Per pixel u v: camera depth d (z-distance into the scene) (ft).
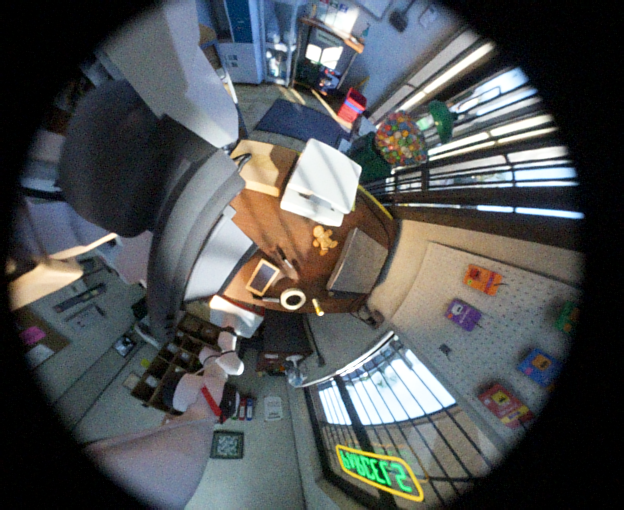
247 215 1.130
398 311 1.149
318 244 1.376
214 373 0.527
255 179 0.747
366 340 1.552
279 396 2.453
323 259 1.485
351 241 1.262
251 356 4.645
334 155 0.615
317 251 1.431
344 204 0.783
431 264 0.764
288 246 1.342
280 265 1.403
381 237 1.578
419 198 0.842
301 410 1.418
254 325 2.071
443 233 0.591
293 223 1.262
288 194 0.780
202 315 4.386
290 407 1.861
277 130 2.247
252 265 1.335
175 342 2.217
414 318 0.800
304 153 0.587
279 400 2.208
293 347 3.113
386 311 1.452
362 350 1.485
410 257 1.246
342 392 1.278
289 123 2.145
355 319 2.159
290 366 2.932
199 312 4.280
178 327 2.855
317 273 1.540
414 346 0.588
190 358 1.947
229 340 1.341
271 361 2.726
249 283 1.337
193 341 3.090
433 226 0.770
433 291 0.641
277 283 1.480
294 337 3.627
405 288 1.217
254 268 1.353
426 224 0.911
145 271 0.361
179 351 1.819
